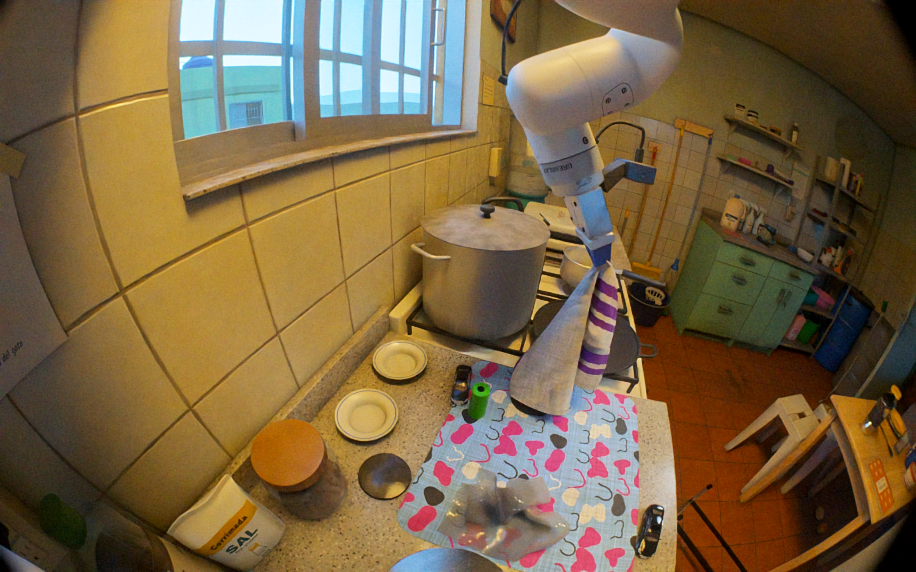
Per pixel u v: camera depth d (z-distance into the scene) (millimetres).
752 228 1660
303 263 381
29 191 67
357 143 460
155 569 86
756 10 671
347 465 371
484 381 523
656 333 1966
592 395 488
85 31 60
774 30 721
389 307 651
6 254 54
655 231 2090
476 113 900
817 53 551
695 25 1206
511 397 485
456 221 570
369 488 339
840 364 1149
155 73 137
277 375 368
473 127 927
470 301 548
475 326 574
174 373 220
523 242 514
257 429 339
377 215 525
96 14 60
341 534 281
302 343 409
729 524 685
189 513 162
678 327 1968
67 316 113
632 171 305
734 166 1564
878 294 792
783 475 709
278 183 309
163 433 203
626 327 629
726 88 1331
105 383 146
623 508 300
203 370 255
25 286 73
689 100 1527
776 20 614
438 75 879
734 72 1233
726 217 1570
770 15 615
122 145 135
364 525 296
